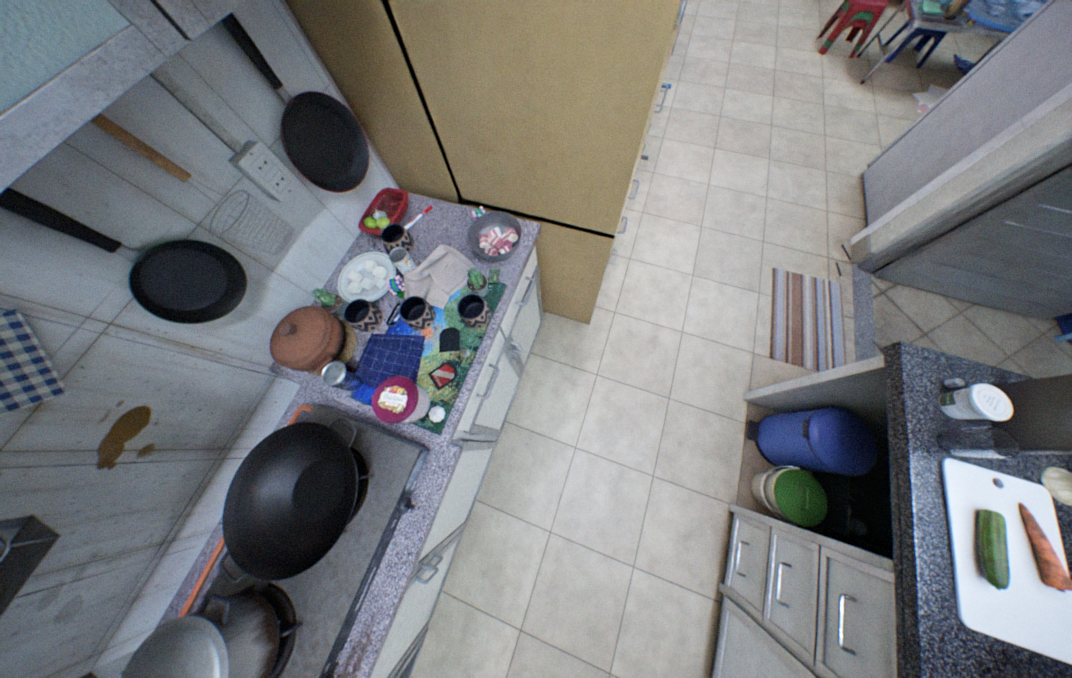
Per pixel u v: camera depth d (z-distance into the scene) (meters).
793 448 1.227
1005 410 0.641
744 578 1.118
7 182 0.254
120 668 0.687
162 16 0.309
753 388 1.569
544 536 1.380
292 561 0.649
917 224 1.465
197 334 0.691
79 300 0.508
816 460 1.136
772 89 2.472
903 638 0.591
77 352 0.522
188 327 0.670
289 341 0.756
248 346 0.810
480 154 0.882
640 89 0.585
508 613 1.277
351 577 0.714
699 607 1.242
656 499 1.408
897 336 1.620
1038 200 1.135
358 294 0.948
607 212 0.918
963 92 1.472
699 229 1.971
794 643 0.835
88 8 0.269
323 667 0.650
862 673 0.659
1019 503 0.627
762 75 2.551
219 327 0.730
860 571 0.736
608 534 1.367
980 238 1.349
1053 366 1.502
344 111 0.825
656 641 1.209
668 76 2.615
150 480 0.678
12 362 0.448
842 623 0.703
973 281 1.549
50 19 0.253
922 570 0.606
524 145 0.801
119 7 0.282
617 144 0.708
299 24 0.702
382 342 0.874
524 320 1.289
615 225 0.957
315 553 0.654
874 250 1.678
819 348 1.620
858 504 1.306
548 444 1.533
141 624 0.736
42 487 0.523
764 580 1.016
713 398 1.564
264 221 0.717
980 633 0.561
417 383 0.835
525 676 1.193
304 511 0.737
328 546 0.650
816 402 1.253
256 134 0.685
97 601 0.640
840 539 1.295
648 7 0.473
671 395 1.585
